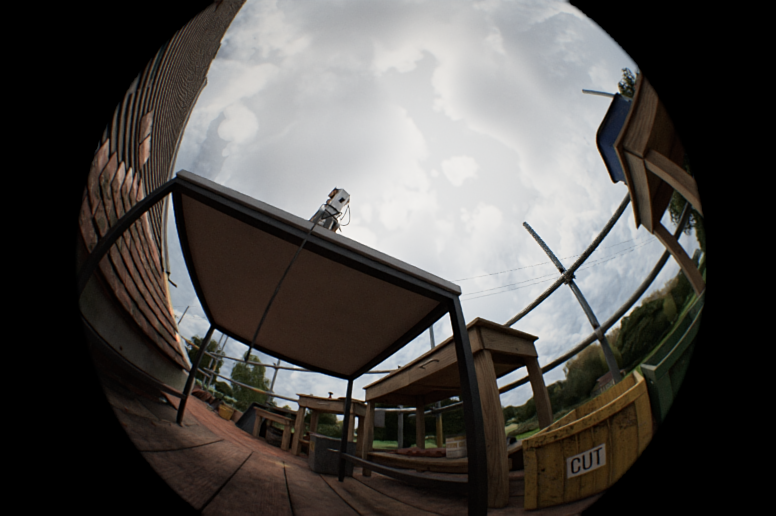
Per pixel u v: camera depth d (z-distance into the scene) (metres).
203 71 0.982
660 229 0.255
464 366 0.444
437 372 0.858
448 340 0.855
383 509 0.312
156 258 0.665
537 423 20.748
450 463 0.486
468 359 0.456
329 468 0.784
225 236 0.507
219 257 0.566
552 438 0.240
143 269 0.431
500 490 0.245
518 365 0.854
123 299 0.198
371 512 0.280
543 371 0.788
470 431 0.315
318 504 0.279
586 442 0.148
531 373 0.792
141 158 0.311
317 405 1.507
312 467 0.767
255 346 1.022
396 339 0.845
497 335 0.781
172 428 0.239
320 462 0.795
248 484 0.232
